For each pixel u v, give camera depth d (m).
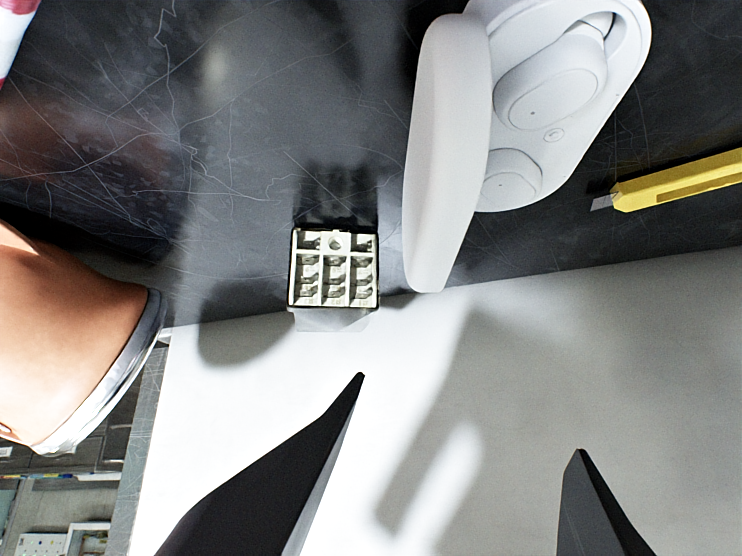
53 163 0.151
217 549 0.081
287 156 0.150
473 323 0.247
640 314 0.222
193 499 0.256
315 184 0.165
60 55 0.114
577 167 0.159
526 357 0.231
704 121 0.140
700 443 0.193
